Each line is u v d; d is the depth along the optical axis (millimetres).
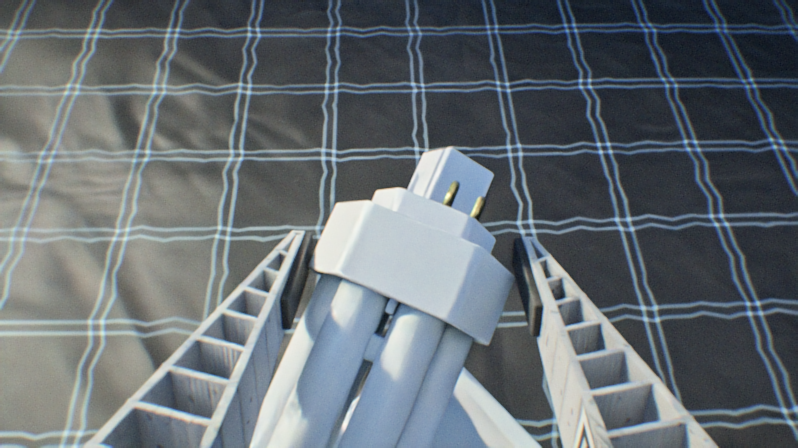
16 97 391
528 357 303
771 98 405
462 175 155
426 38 429
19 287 317
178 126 380
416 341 136
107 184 355
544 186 361
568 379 110
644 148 379
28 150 367
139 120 382
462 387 195
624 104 399
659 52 427
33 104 388
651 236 343
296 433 132
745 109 399
